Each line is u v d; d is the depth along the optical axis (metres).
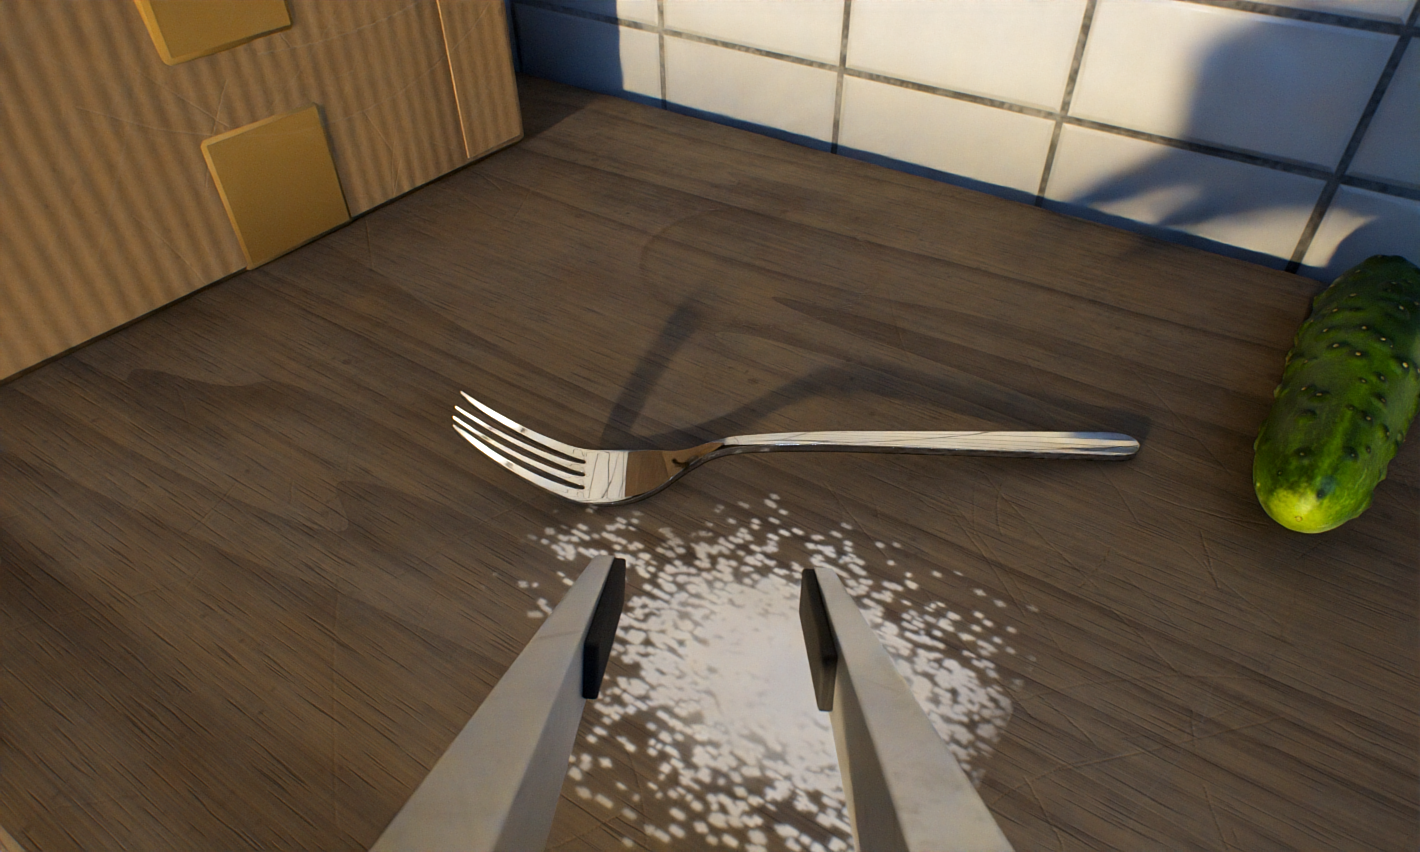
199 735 0.185
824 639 0.120
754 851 0.167
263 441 0.253
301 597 0.212
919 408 0.267
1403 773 0.181
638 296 0.312
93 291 0.281
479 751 0.083
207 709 0.189
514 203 0.364
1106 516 0.234
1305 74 0.307
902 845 0.074
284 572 0.218
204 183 0.296
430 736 0.185
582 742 0.184
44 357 0.277
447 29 0.351
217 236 0.307
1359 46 0.295
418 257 0.331
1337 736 0.187
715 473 0.245
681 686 0.194
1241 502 0.238
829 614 0.126
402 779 0.178
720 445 0.236
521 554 0.222
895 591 0.215
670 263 0.329
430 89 0.356
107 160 0.270
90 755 0.181
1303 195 0.328
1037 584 0.217
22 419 0.260
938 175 0.402
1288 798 0.177
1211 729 0.188
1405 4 0.283
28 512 0.232
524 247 0.337
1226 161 0.336
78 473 0.243
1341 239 0.329
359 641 0.203
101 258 0.279
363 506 0.234
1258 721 0.189
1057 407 0.268
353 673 0.196
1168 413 0.266
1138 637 0.205
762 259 0.332
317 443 0.253
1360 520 0.234
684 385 0.274
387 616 0.208
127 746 0.183
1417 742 0.186
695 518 0.232
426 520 0.231
